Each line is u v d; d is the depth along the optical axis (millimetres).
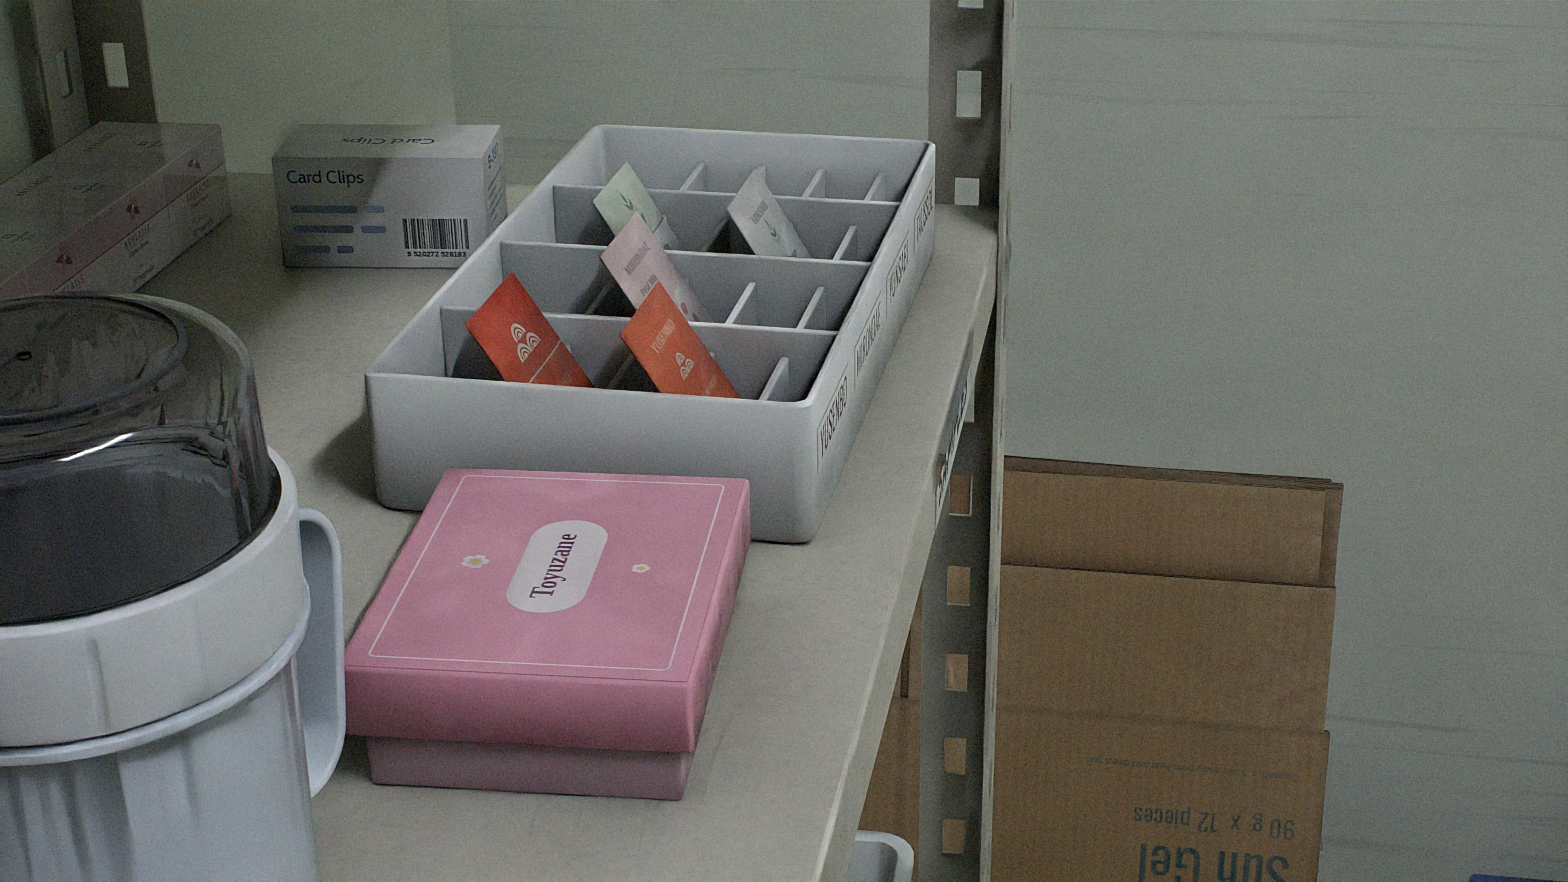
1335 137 1538
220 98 1247
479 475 672
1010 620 1637
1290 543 1601
